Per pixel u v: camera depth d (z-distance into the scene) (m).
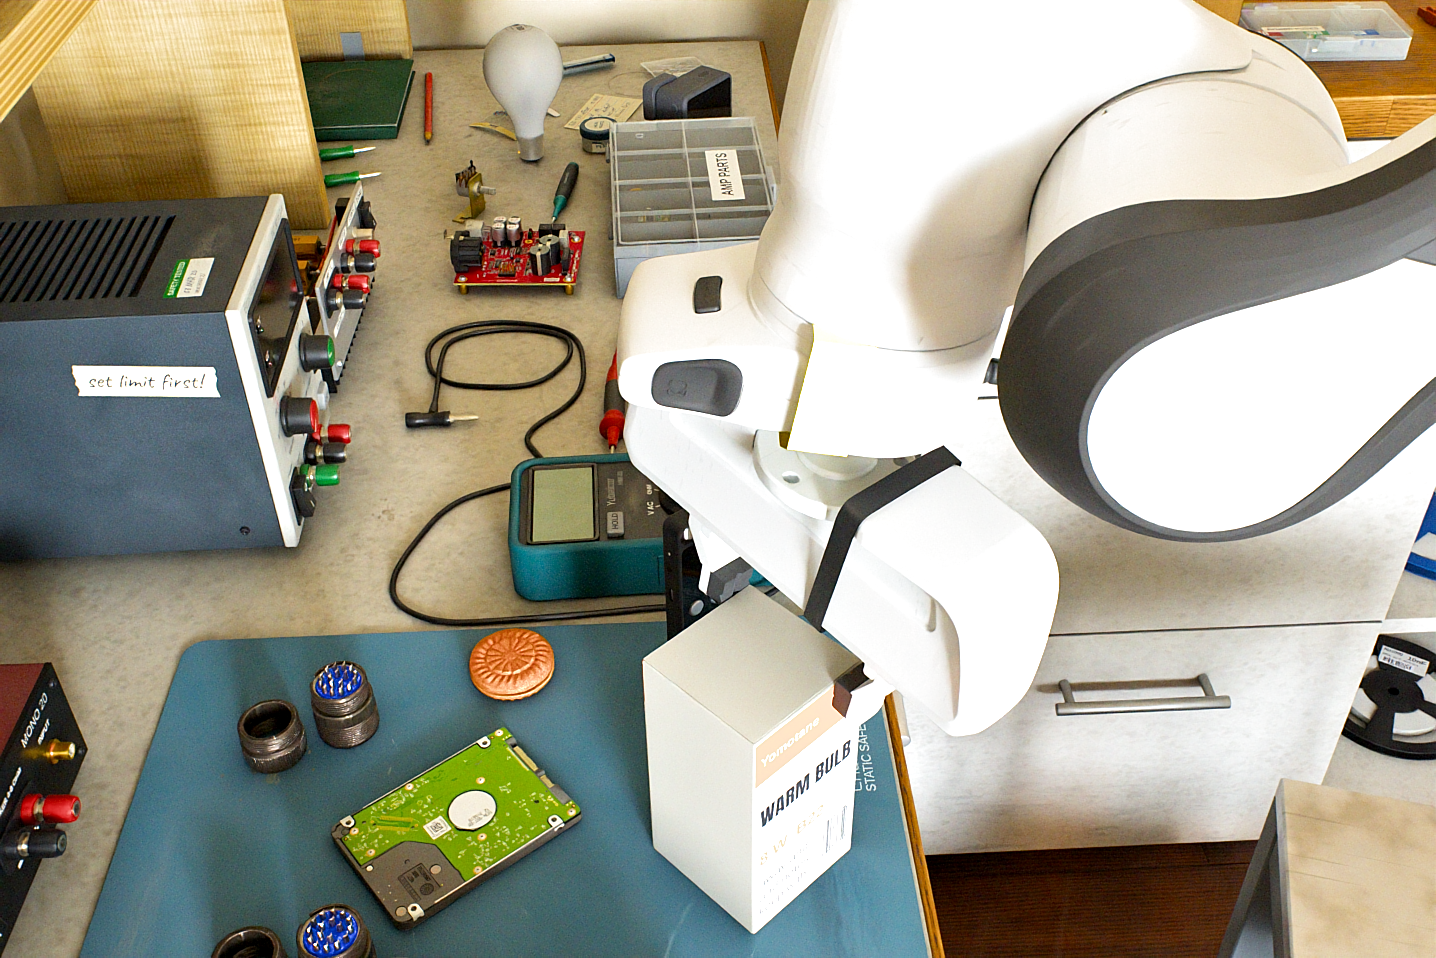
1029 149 0.420
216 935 0.640
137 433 0.780
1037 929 1.485
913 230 0.428
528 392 0.973
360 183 1.031
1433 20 1.044
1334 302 0.333
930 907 0.649
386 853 0.665
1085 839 1.442
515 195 1.201
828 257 0.449
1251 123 0.387
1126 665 1.288
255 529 0.827
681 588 0.686
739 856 0.611
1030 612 0.503
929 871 1.544
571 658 0.772
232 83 1.080
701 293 0.496
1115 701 1.271
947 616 0.500
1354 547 1.212
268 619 0.802
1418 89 0.959
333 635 0.789
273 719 0.730
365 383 0.985
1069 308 0.356
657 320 0.491
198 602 0.814
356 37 1.416
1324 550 1.212
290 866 0.669
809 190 0.438
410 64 1.390
